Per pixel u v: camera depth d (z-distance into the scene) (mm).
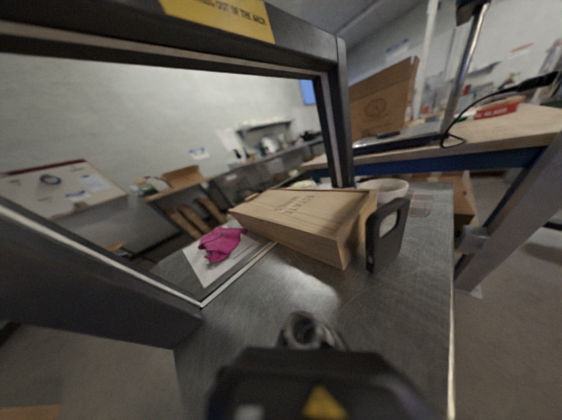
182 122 1925
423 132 484
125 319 157
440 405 112
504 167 412
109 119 1502
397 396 68
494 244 461
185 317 202
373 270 205
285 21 220
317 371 78
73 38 125
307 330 179
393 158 532
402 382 70
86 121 1408
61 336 1054
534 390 409
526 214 374
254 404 64
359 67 3774
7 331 1214
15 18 104
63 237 144
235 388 77
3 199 131
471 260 540
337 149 478
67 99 1315
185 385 164
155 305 174
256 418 58
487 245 475
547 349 462
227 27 169
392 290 193
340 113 403
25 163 1238
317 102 419
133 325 163
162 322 183
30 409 609
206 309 244
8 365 955
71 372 803
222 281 293
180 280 330
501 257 474
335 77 357
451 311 159
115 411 609
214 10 157
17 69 1141
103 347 886
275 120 2730
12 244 105
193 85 1929
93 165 1489
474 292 635
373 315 175
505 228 418
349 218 226
